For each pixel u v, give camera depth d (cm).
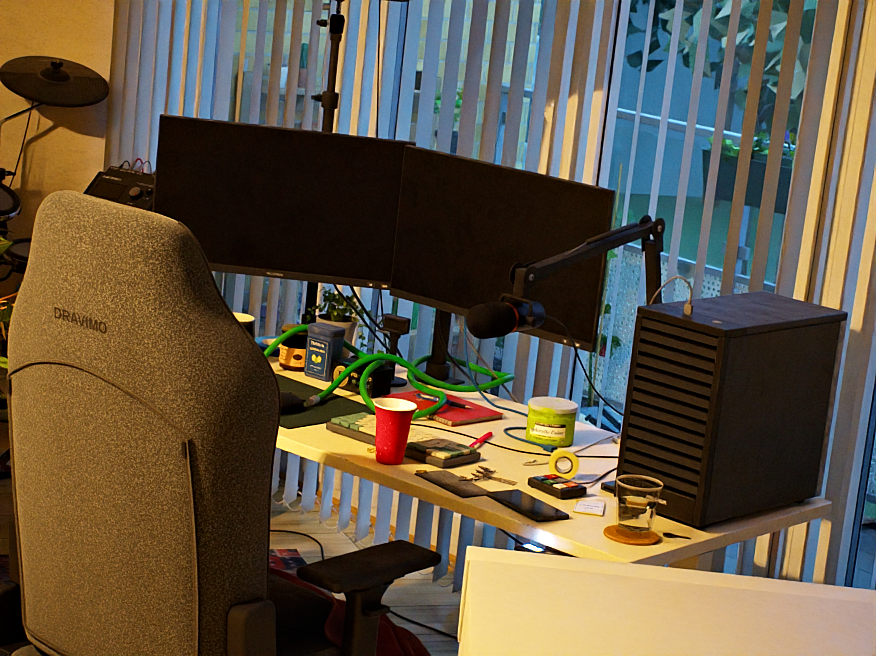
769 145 447.9
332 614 367.5
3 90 655.6
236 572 329.5
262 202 440.7
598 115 520.2
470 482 374.8
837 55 460.7
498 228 417.8
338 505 610.7
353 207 440.6
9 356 345.4
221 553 327.5
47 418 338.1
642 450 366.6
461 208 423.7
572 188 404.7
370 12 552.7
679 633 281.0
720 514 363.6
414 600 539.1
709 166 461.6
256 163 439.0
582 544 347.0
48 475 341.7
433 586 551.1
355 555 346.2
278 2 585.1
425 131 543.6
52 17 655.6
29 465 346.4
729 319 361.4
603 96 519.4
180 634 332.8
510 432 412.3
